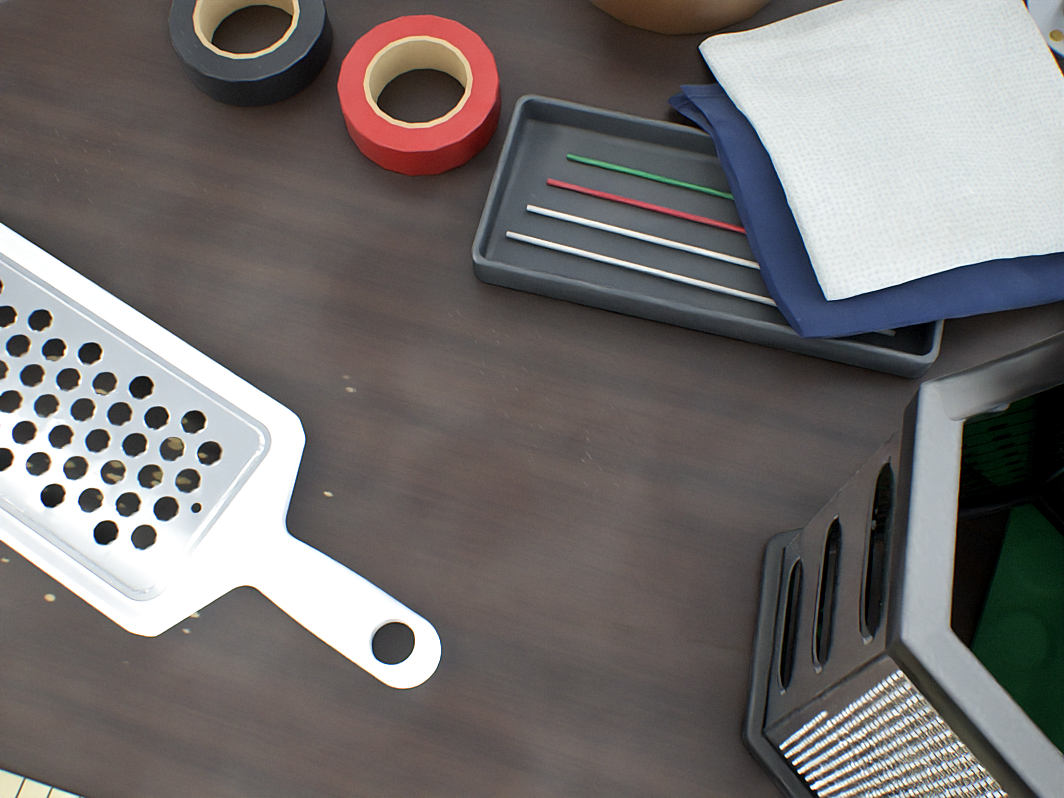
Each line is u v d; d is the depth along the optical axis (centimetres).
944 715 25.2
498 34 52.3
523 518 45.1
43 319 48.2
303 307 48.2
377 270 48.7
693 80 51.4
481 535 44.9
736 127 48.0
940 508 25.5
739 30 52.2
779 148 46.9
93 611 44.3
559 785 41.9
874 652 27.6
